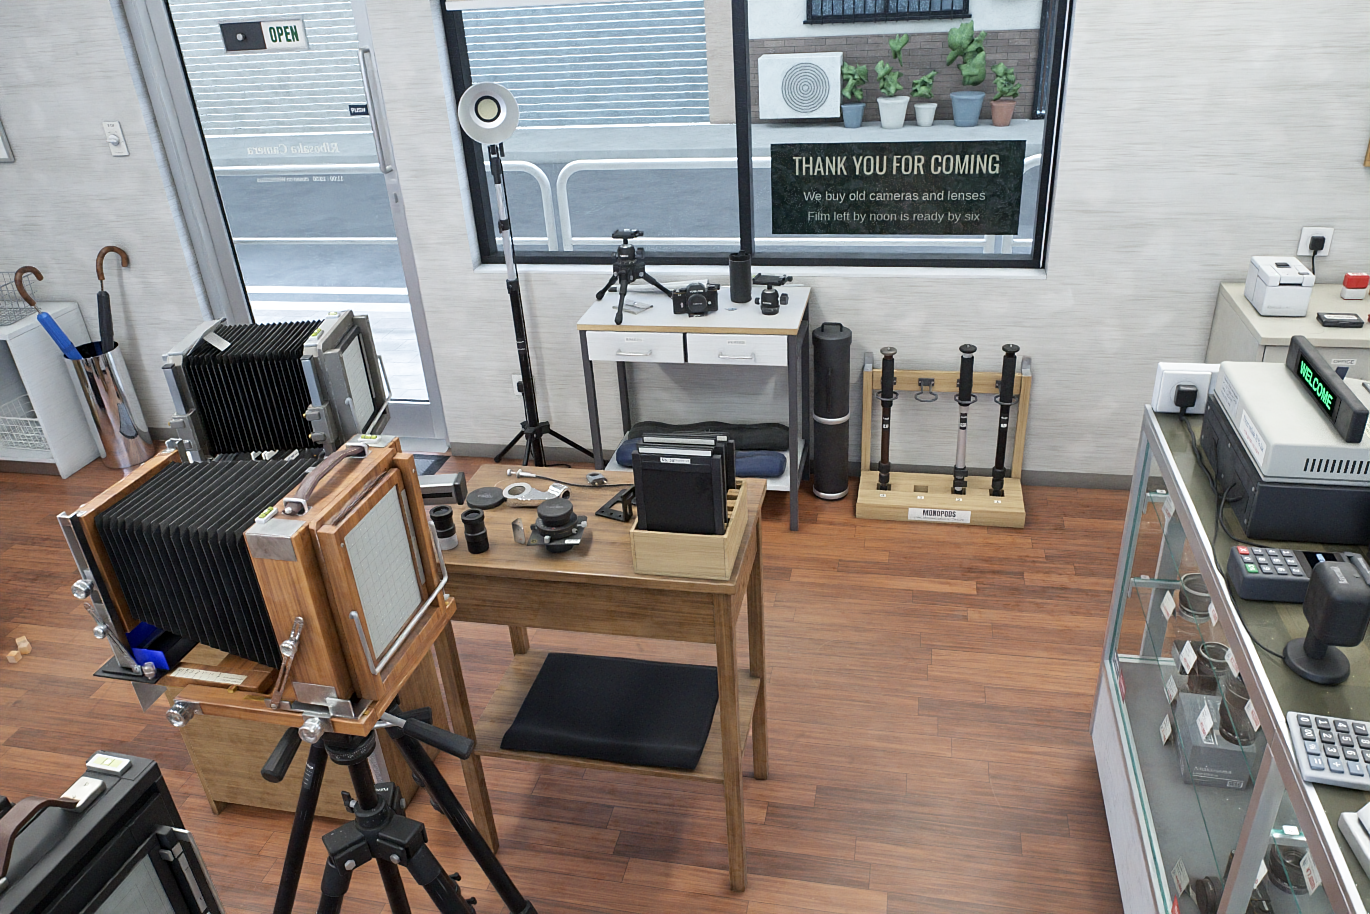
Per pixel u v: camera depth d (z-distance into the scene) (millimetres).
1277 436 1475
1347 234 2913
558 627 1865
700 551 1707
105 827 808
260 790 2290
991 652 2734
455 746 1297
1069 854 2136
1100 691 2270
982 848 2164
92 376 3847
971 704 2559
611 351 3150
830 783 2353
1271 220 2940
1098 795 2273
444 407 3869
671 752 2002
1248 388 1623
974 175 3166
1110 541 3172
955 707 2553
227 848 2280
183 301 3890
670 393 3634
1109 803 2112
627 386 3657
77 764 2547
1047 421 3383
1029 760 2379
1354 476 1456
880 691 2623
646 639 2872
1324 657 1254
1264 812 1245
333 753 1324
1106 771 2160
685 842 2226
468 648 2881
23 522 3688
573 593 1818
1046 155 3056
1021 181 3145
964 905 2042
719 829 2252
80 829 795
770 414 3590
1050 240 3110
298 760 2208
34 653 2973
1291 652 1276
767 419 3602
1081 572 3035
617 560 1799
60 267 3937
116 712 2718
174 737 2618
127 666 1232
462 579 1858
